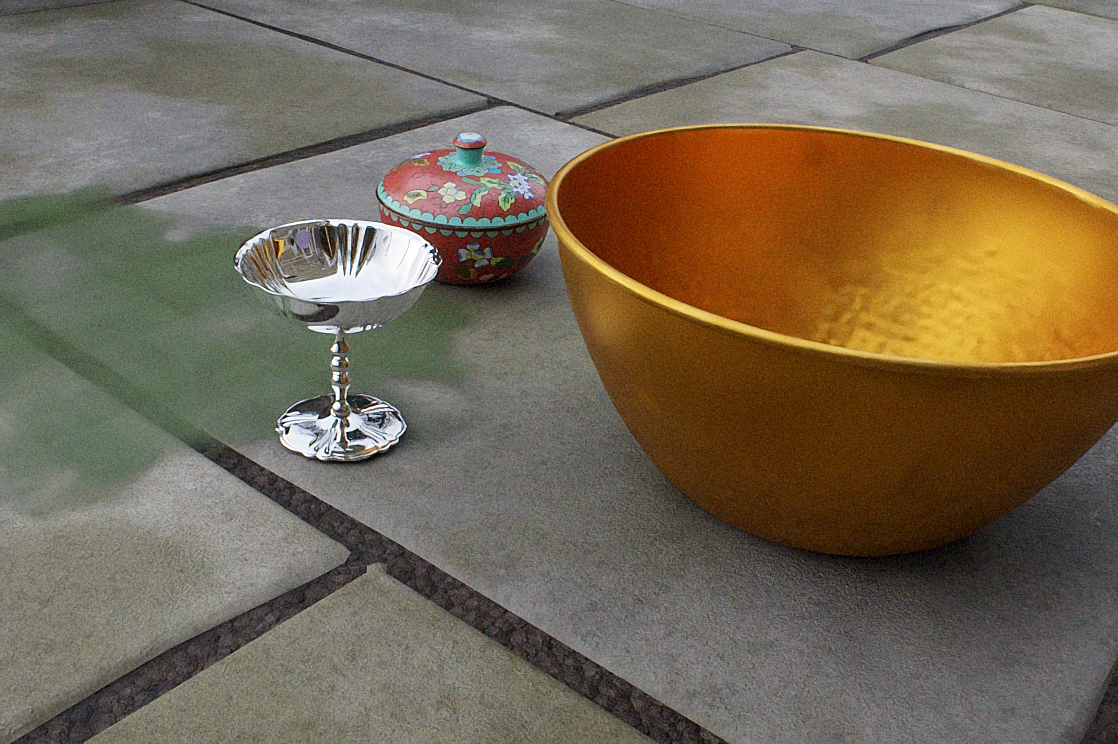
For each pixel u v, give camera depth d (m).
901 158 0.692
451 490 0.595
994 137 1.207
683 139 0.675
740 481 0.516
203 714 0.453
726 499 0.538
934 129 1.215
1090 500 0.631
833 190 0.706
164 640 0.488
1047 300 0.646
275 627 0.500
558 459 0.627
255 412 0.644
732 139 0.689
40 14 1.339
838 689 0.492
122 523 0.551
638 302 0.490
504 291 0.800
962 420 0.461
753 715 0.475
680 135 0.672
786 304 0.714
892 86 1.350
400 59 1.289
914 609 0.541
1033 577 0.568
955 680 0.502
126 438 0.608
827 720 0.476
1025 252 0.660
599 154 0.630
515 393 0.683
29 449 0.593
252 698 0.462
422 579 0.541
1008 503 0.521
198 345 0.699
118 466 0.590
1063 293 0.638
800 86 1.318
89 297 0.742
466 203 0.754
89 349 0.685
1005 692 0.498
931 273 0.695
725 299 0.705
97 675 0.467
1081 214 0.632
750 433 0.488
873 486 0.490
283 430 0.622
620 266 0.658
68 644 0.480
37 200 0.869
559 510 0.587
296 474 0.600
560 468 0.620
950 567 0.570
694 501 0.577
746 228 0.707
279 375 0.676
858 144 0.695
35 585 0.509
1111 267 0.612
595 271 0.500
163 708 0.454
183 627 0.495
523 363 0.714
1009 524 0.606
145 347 0.692
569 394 0.687
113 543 0.538
